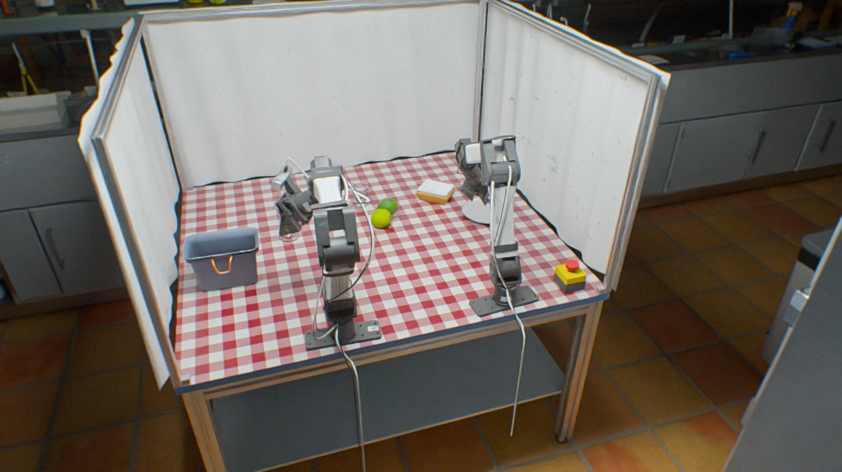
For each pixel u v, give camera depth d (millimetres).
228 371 1434
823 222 3372
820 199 3600
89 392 2282
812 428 578
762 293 2817
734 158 3406
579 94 1707
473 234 1962
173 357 1345
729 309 2715
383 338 1535
